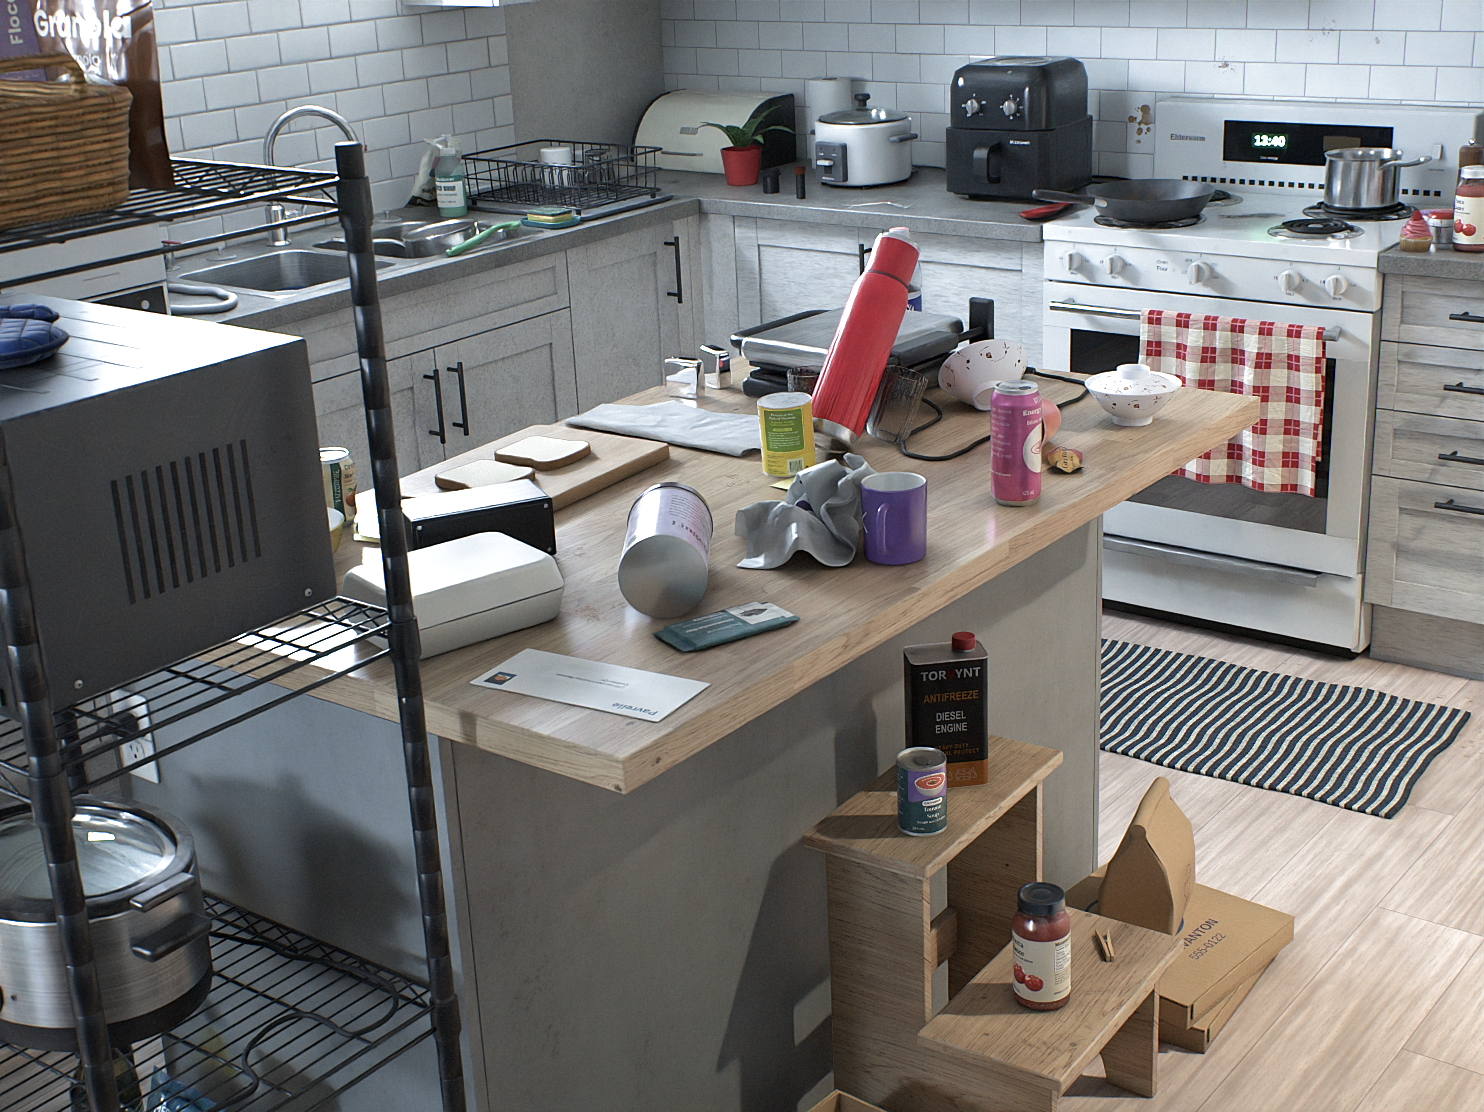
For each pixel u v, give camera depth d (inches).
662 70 225.86
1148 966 108.90
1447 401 158.65
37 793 65.81
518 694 82.54
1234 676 168.50
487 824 86.23
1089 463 108.92
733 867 101.94
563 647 87.18
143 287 149.55
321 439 165.15
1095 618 130.75
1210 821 145.09
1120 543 177.93
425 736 79.54
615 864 93.98
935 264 184.36
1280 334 161.12
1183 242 166.68
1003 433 101.19
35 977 79.17
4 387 70.20
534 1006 90.97
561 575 95.86
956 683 106.29
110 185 67.02
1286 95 182.98
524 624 89.14
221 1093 102.12
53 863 66.81
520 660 85.80
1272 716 161.00
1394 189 169.91
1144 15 189.02
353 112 190.80
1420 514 163.09
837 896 105.42
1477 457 158.84
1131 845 121.69
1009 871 114.80
